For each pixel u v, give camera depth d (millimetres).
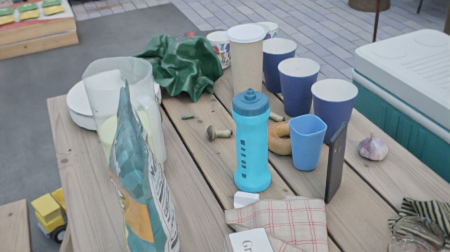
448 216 759
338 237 784
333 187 845
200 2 4024
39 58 3264
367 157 935
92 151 1033
